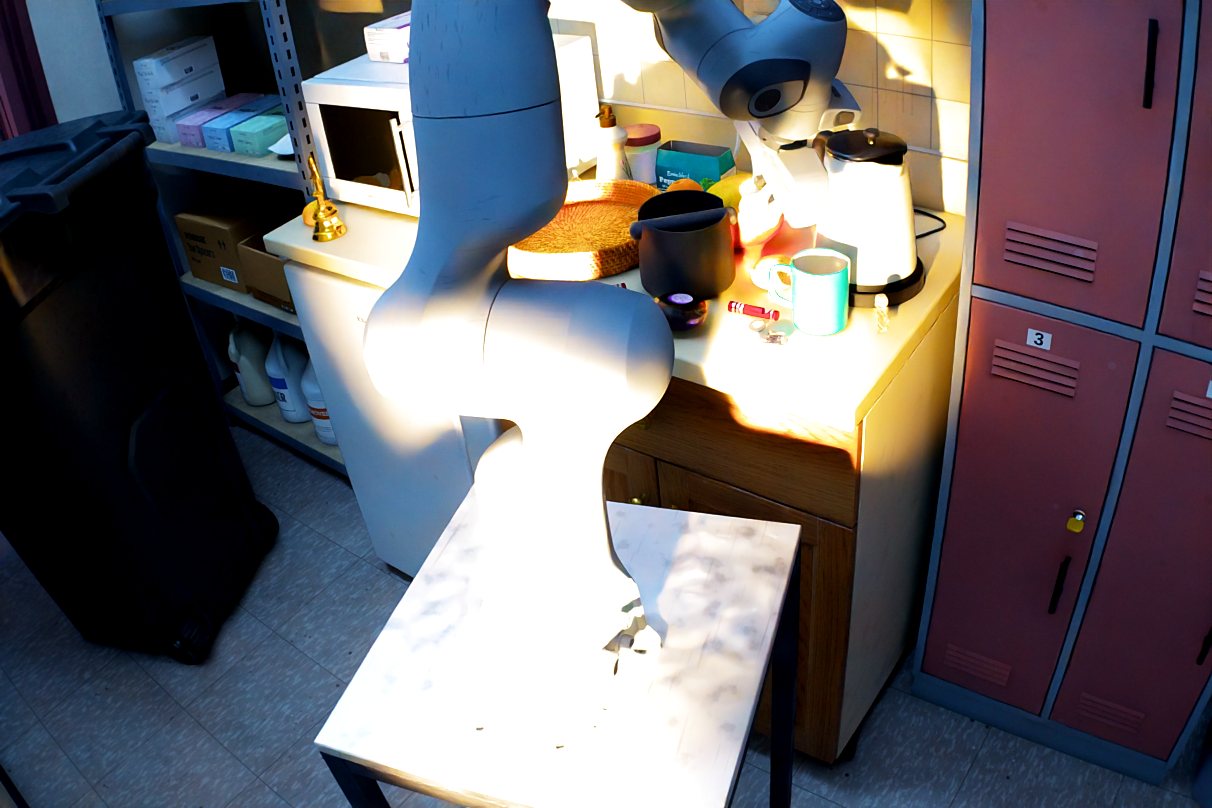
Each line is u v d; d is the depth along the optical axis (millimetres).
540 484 773
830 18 979
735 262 1524
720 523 1067
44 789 1810
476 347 719
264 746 1918
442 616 993
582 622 847
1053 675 1739
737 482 1413
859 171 1285
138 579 1942
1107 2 991
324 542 2458
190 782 1838
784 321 1366
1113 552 1389
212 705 2019
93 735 1946
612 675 850
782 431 1306
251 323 2756
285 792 1816
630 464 1542
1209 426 1179
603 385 702
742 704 863
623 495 1607
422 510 2038
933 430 1542
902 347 1287
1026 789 1639
